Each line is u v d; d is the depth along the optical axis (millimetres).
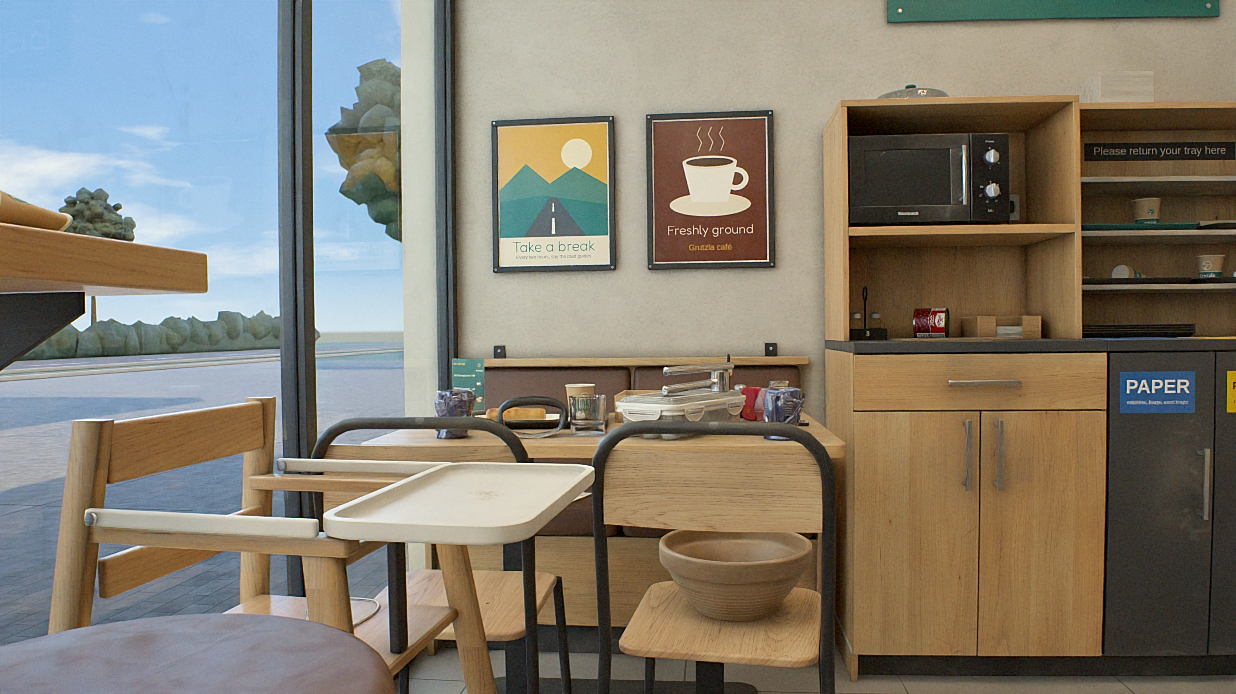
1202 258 2517
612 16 2847
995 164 2359
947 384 2199
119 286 677
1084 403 2162
